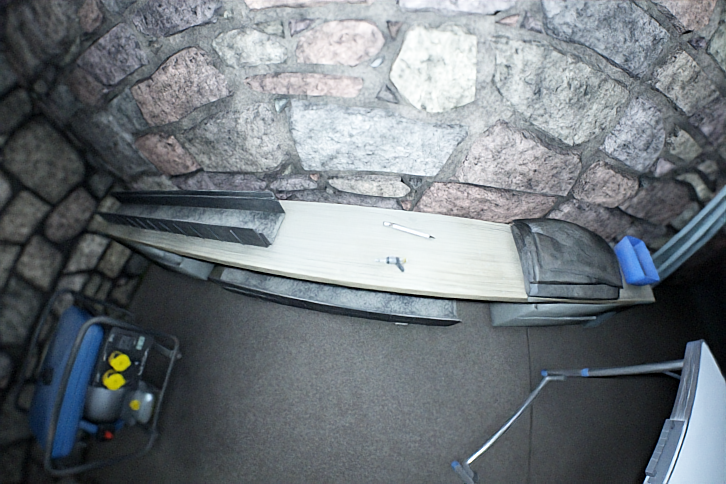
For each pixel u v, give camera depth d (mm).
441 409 615
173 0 164
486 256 469
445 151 440
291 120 408
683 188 275
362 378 688
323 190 659
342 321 807
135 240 513
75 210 486
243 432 553
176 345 675
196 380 640
